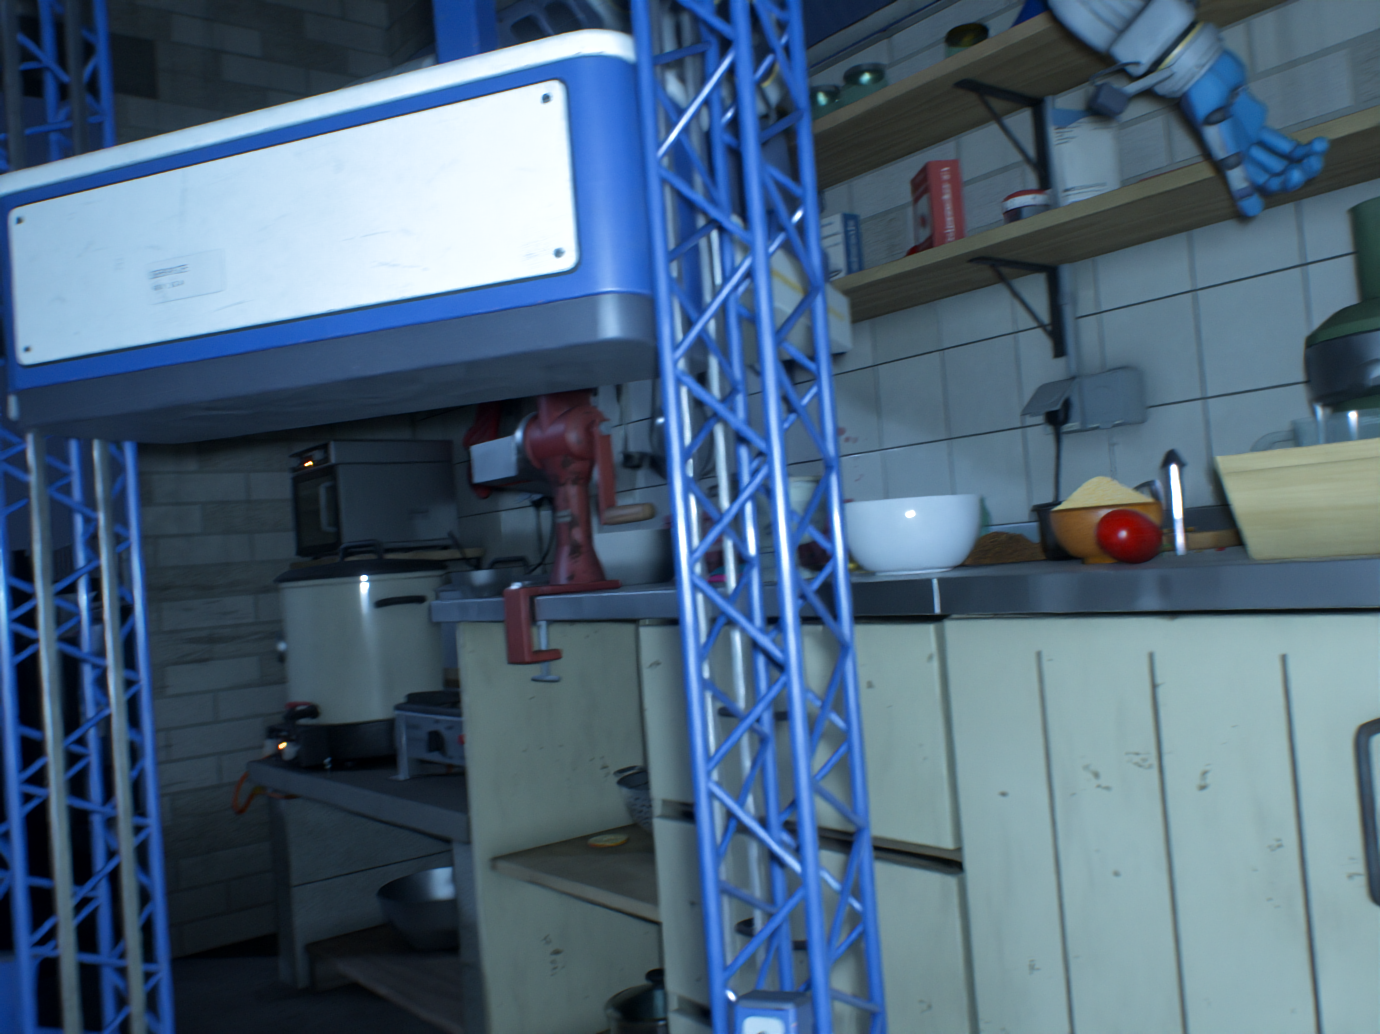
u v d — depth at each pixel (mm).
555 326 633
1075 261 1856
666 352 612
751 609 714
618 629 2217
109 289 730
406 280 656
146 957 3171
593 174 622
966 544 1354
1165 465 1269
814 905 585
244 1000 2775
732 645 686
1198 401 1719
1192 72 1002
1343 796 905
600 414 1815
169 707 3180
